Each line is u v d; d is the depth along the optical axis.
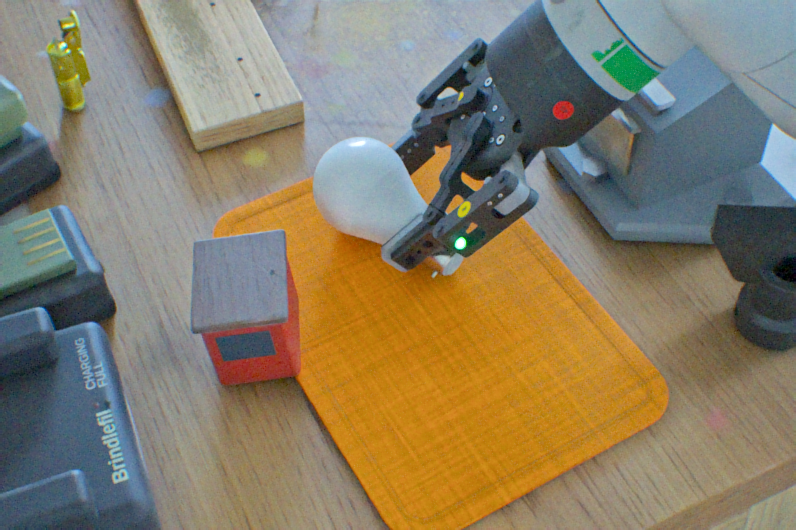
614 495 0.607
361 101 0.817
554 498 0.606
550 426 0.631
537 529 0.595
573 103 0.621
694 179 0.727
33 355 0.592
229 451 0.628
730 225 0.620
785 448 0.624
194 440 0.633
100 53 0.857
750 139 0.726
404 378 0.654
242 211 0.742
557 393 0.646
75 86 0.800
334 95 0.822
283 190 0.754
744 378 0.655
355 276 0.705
